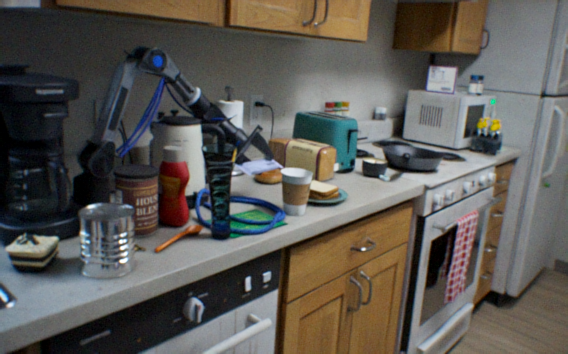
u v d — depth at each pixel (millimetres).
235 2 1315
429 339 2068
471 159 2291
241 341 1104
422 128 2577
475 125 2582
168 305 991
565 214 3409
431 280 2324
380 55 2558
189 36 1623
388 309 1829
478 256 2383
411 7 2526
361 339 1703
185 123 1287
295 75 2073
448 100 2459
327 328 1500
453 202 2009
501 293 2872
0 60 1211
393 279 1812
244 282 1158
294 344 1374
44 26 1273
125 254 915
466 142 2517
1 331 723
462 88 2863
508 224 2784
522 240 2743
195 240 1109
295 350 1384
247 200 1391
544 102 2577
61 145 1143
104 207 950
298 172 1367
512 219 2765
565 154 3045
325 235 1385
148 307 953
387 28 2557
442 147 2550
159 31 1534
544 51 2545
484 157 2374
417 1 2481
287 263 1286
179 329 1028
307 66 2122
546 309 2925
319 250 1374
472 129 2563
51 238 957
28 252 890
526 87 2627
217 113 1418
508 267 2818
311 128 1842
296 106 2120
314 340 1455
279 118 2051
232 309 1155
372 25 2444
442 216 1912
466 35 2543
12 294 819
